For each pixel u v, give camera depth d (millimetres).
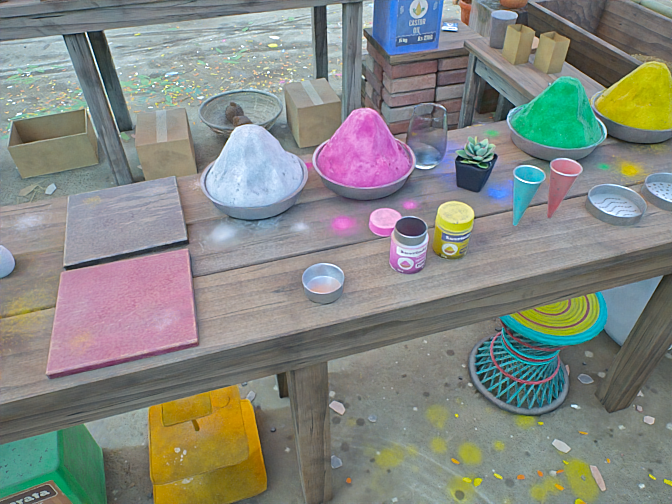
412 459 1427
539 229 965
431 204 1025
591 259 906
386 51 2299
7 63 3426
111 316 803
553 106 1079
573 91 1060
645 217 987
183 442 1291
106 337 773
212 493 1337
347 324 823
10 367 755
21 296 858
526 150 1126
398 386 1596
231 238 958
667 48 2210
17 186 2398
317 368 945
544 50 1900
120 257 915
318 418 1060
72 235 945
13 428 771
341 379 1617
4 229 985
